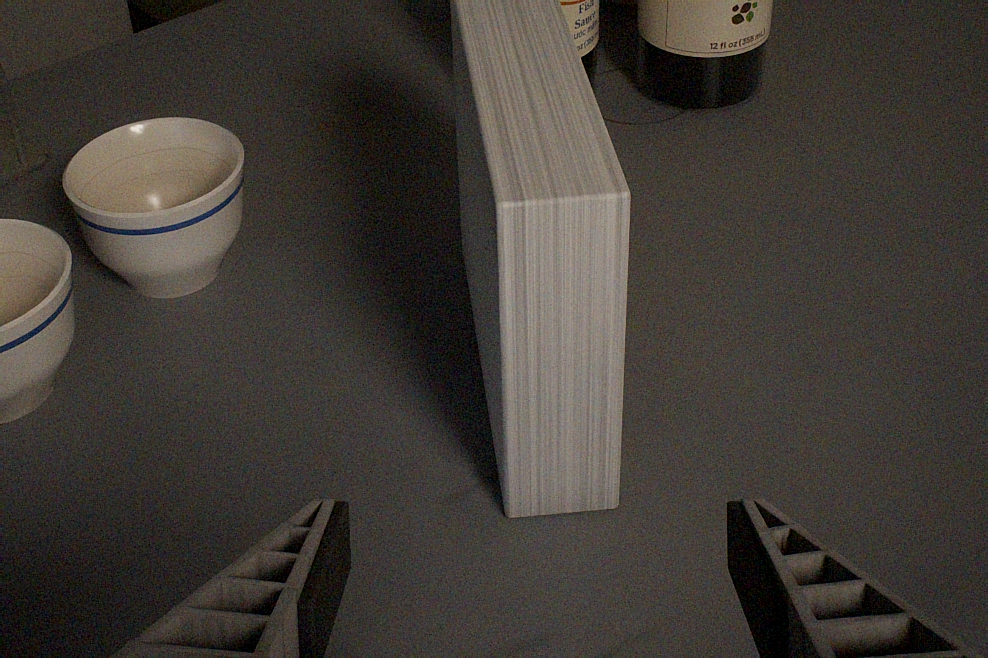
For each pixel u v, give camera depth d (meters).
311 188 0.580
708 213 0.545
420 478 0.429
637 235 0.535
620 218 0.350
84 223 0.494
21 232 0.480
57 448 0.451
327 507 0.181
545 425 0.389
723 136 0.596
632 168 0.578
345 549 0.180
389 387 0.467
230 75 0.675
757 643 0.157
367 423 0.452
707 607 0.379
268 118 0.635
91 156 0.524
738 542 0.170
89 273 0.536
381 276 0.522
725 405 0.449
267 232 0.553
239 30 0.719
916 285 0.497
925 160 0.569
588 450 0.396
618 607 0.381
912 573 0.385
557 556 0.398
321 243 0.544
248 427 0.454
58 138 0.631
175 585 0.398
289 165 0.597
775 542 0.163
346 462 0.437
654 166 0.578
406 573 0.396
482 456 0.435
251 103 0.649
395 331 0.493
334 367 0.478
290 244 0.545
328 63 0.680
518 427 0.389
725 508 0.410
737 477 0.421
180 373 0.480
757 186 0.560
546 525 0.409
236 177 0.499
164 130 0.538
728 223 0.538
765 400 0.449
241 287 0.522
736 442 0.434
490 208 0.365
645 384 0.460
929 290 0.494
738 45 0.590
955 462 0.420
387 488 0.426
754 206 0.547
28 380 0.446
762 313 0.489
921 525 0.399
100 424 0.460
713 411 0.447
